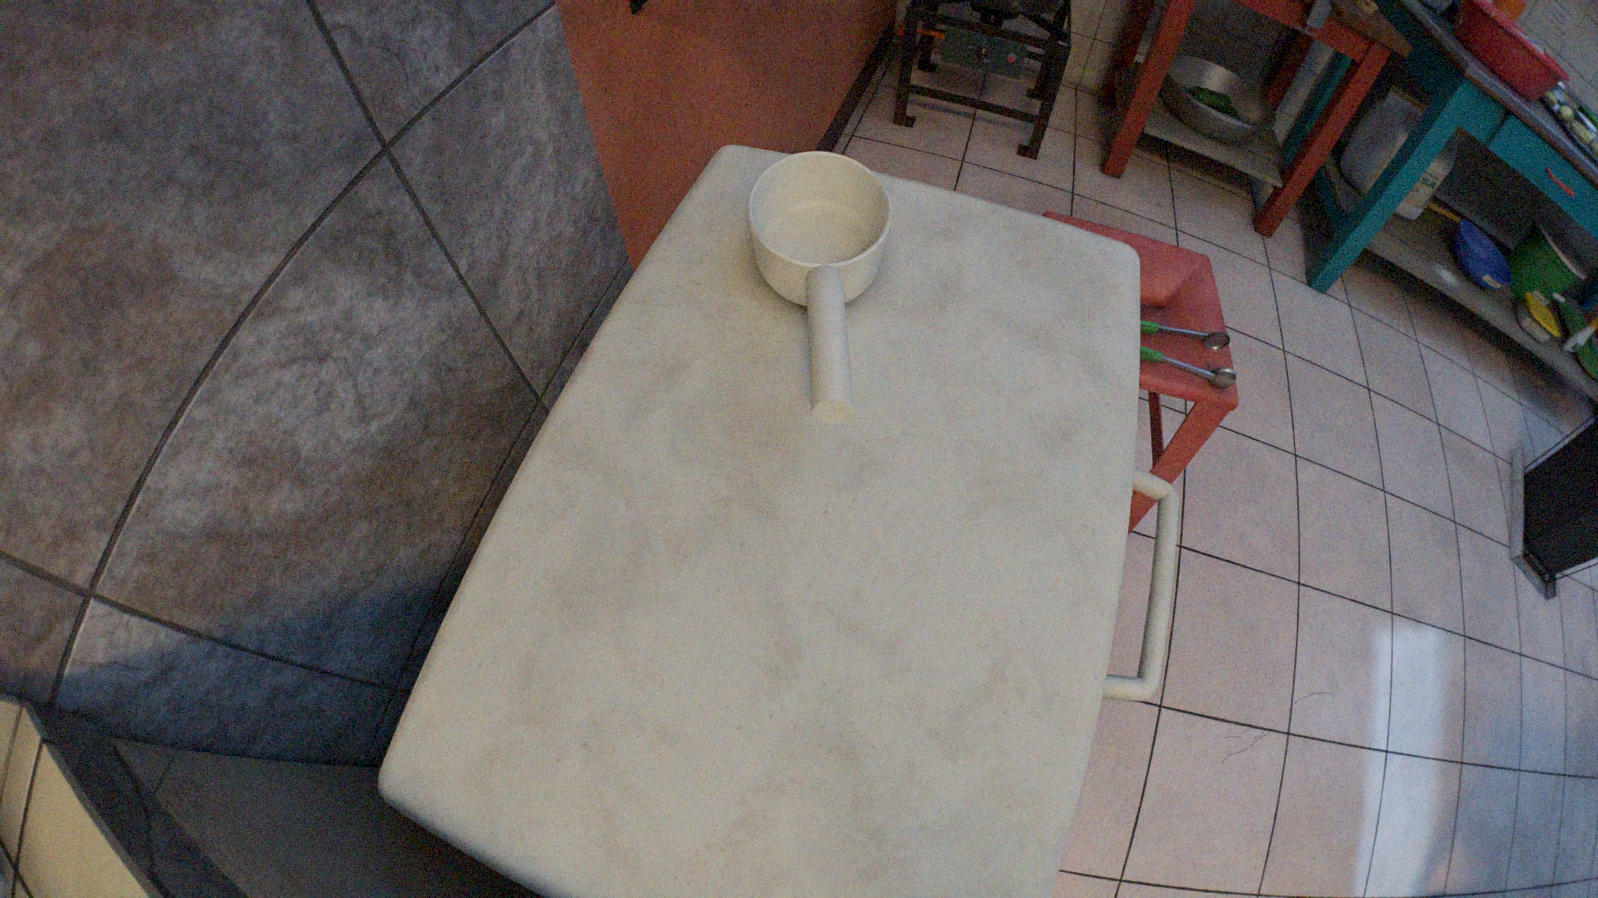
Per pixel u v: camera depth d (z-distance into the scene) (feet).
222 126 0.751
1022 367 1.245
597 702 0.958
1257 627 3.357
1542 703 2.706
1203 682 3.228
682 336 1.290
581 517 1.109
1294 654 3.249
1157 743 3.085
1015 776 0.892
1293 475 3.847
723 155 1.575
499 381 1.936
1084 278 1.363
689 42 2.322
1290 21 3.231
